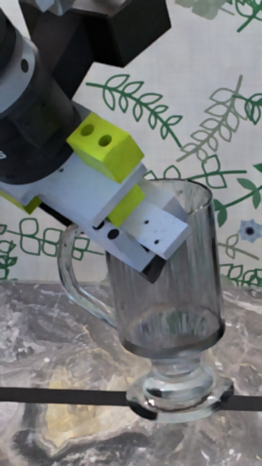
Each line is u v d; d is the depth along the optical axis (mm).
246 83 1177
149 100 1195
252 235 1259
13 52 539
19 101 540
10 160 567
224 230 1259
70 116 579
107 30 577
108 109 1203
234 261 1276
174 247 563
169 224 566
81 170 576
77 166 578
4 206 1269
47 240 1284
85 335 1193
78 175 575
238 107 1190
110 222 574
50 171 580
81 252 1288
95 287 1300
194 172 1229
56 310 1247
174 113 1199
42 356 1152
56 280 1308
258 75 1171
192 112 1197
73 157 582
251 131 1201
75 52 586
